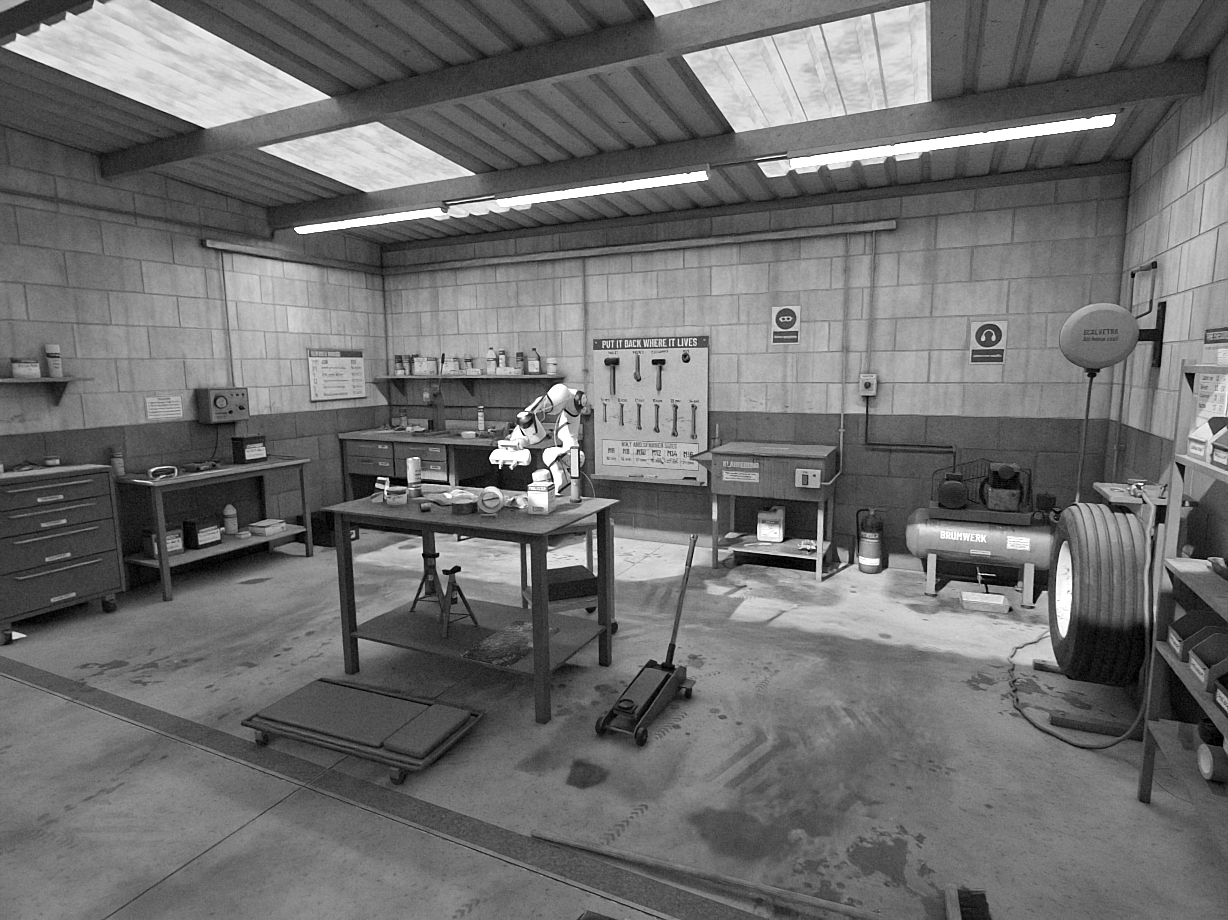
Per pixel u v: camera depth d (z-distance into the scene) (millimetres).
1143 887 1907
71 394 4261
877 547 4724
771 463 4599
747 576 4722
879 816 2216
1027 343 4346
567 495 3676
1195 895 1876
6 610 3639
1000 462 4498
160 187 4680
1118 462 3953
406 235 6267
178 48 3018
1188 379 2076
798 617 3956
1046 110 3149
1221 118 2716
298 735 2588
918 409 4672
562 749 2623
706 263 5183
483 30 2808
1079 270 4179
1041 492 4418
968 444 4567
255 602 4309
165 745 2681
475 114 3663
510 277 5957
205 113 3726
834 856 2039
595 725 2795
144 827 2201
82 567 3957
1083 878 1942
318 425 5975
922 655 3427
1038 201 4224
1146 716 2249
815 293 4868
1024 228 4273
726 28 2570
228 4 2665
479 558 5242
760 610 4075
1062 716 2752
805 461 4498
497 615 3464
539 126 3748
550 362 5710
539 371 5854
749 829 2160
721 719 2831
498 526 2769
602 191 4173
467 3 2655
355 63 3155
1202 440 1951
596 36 2797
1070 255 4188
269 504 5503
